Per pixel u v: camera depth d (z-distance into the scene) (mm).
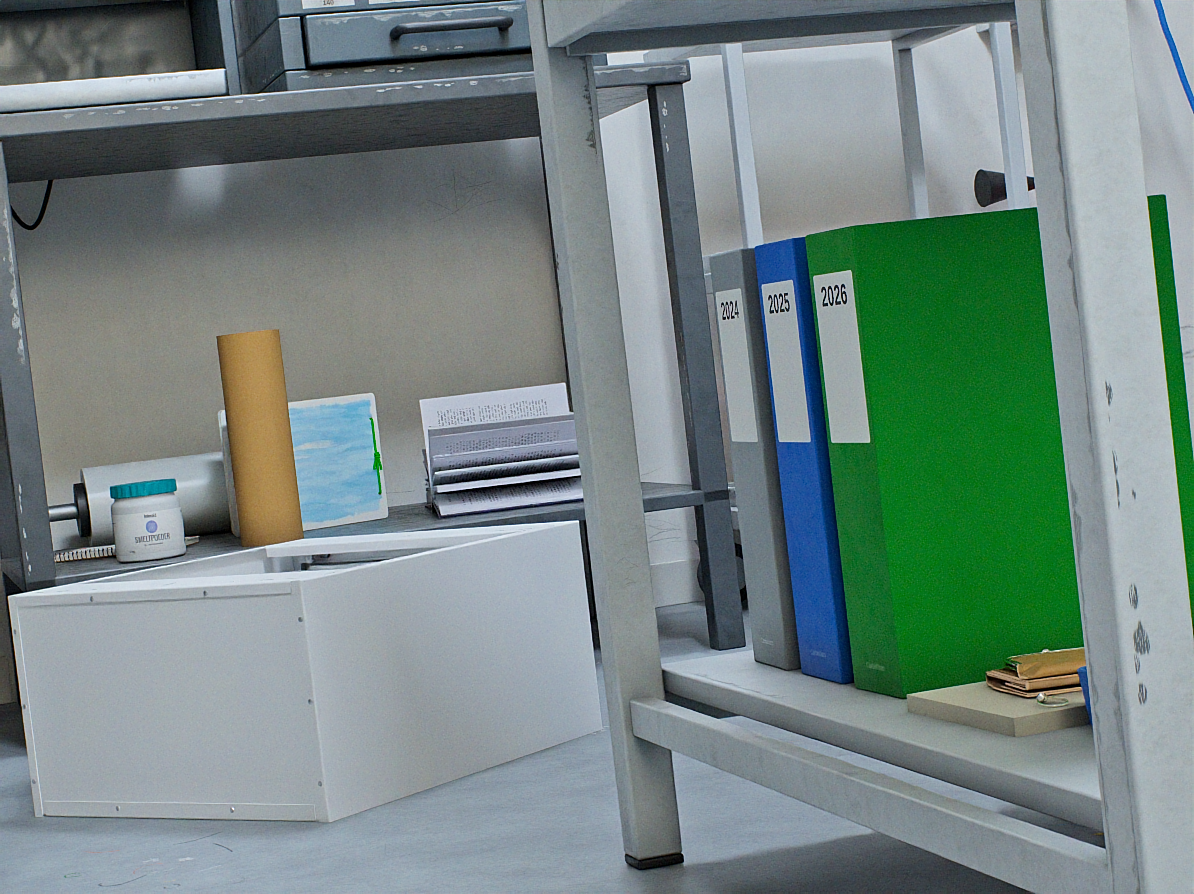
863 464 1723
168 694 2494
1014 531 1735
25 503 3080
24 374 3078
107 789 2557
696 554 4013
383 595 2478
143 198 3756
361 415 3503
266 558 2947
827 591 1816
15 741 3246
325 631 2402
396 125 3461
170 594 2478
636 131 3980
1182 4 4261
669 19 1941
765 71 4043
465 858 2137
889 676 1725
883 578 1714
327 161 3837
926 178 4126
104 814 2562
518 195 3925
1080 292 1167
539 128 3756
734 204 4029
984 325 1727
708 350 3336
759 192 4041
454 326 3896
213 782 2471
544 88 1992
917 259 1710
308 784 2399
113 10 3639
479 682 2597
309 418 3453
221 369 3242
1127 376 1171
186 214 3775
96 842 2424
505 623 2641
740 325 1923
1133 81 1171
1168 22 4253
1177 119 4259
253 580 2441
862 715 1661
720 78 4021
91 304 3735
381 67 3307
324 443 3466
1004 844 1343
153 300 3762
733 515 3734
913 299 1709
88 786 2573
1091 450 1175
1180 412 1777
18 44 3600
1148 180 4244
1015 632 1735
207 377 3786
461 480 3477
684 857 2038
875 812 1517
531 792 2424
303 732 2396
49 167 3491
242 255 3800
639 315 3983
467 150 3900
